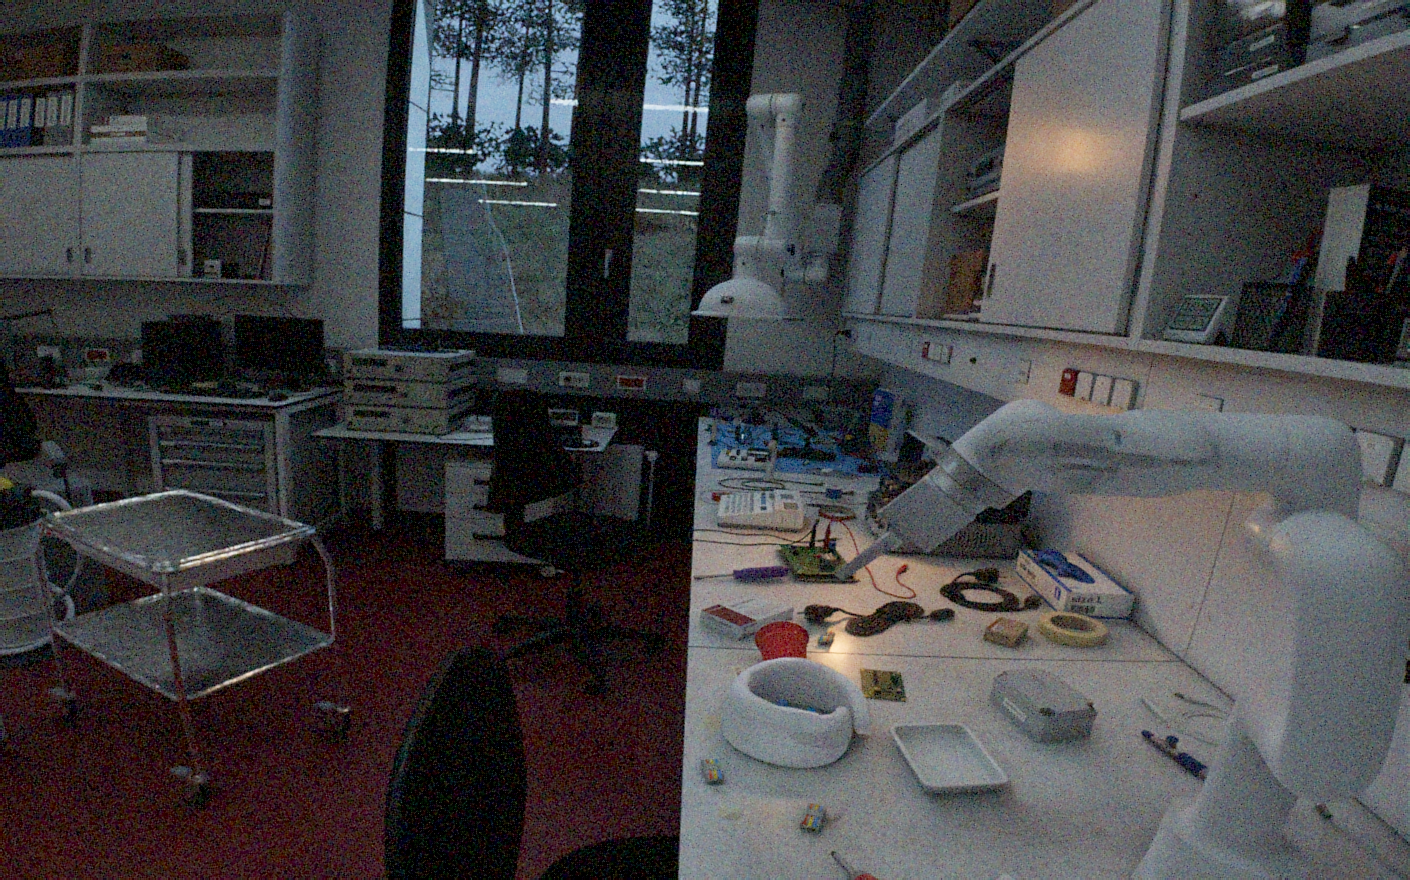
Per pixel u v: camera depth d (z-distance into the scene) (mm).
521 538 2489
